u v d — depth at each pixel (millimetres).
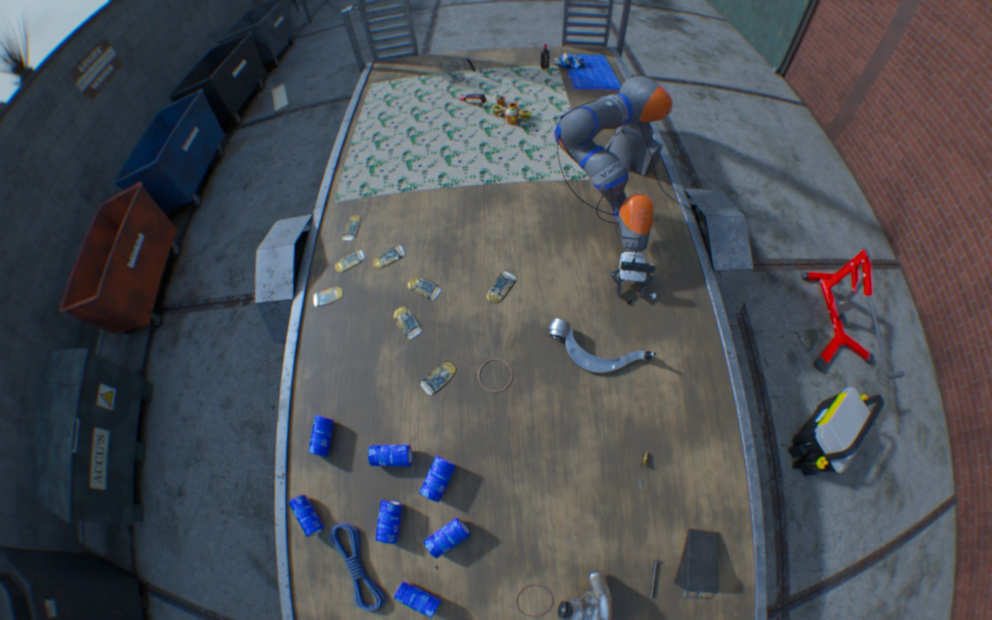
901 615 1043
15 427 941
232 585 1355
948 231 1526
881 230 2226
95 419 1233
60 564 758
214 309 2030
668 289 1435
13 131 774
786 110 2806
